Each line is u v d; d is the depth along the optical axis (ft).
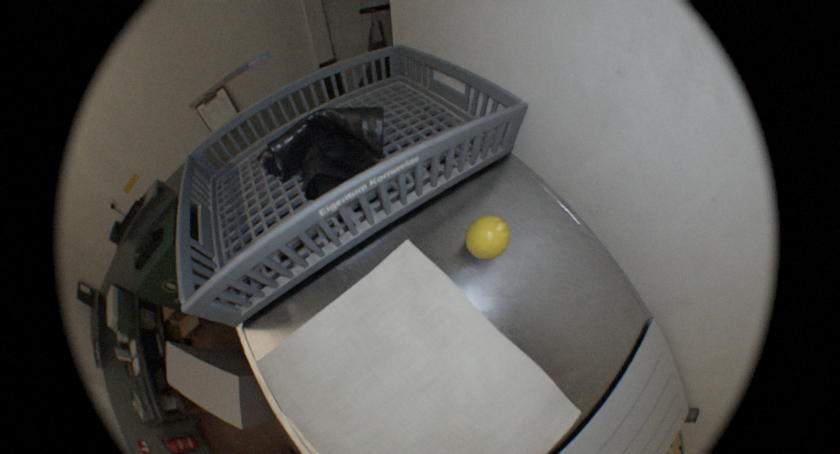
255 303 0.891
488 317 0.964
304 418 0.547
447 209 1.211
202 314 0.654
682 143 0.402
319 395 0.586
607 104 0.667
